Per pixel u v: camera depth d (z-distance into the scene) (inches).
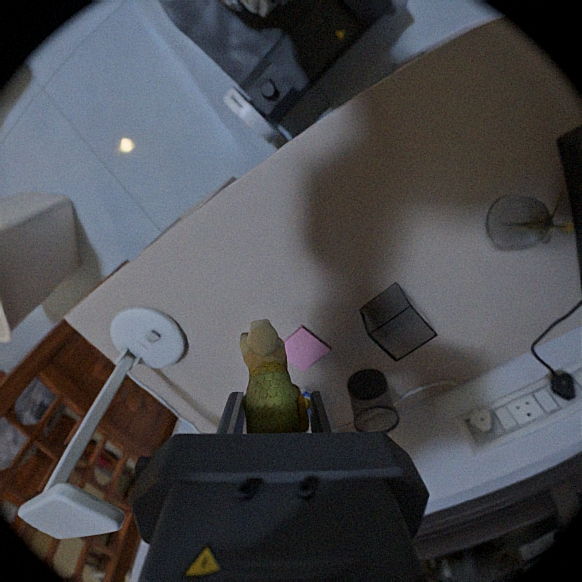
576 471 16.91
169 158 43.31
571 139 13.80
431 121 15.16
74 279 53.87
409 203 17.45
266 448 4.81
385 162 16.33
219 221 18.20
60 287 54.79
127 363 21.85
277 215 17.96
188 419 27.74
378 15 28.64
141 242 50.10
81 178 44.60
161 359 22.96
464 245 18.67
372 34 34.95
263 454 4.68
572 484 16.66
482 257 19.05
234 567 3.02
